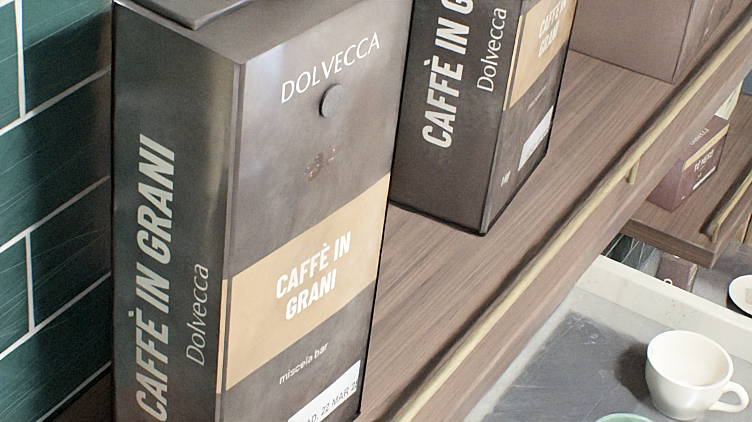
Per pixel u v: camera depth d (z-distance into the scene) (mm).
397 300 1037
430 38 1041
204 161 697
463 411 970
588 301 1669
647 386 1522
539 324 1064
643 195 1214
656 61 1339
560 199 1165
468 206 1101
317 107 724
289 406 841
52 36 758
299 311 800
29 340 848
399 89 790
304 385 845
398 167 1114
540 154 1201
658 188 1736
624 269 1660
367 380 963
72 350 896
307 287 795
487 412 1497
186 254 735
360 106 760
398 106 797
